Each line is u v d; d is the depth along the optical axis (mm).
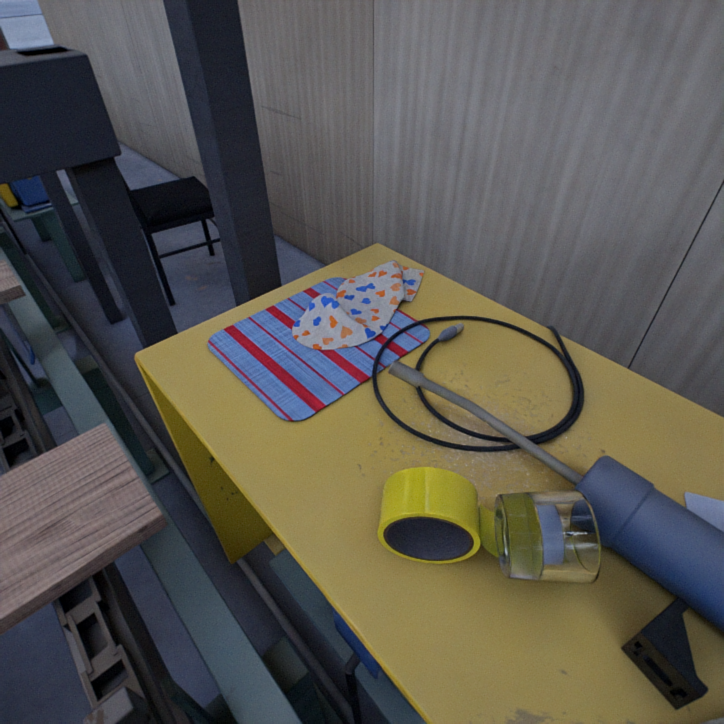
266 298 624
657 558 311
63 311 2270
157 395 600
